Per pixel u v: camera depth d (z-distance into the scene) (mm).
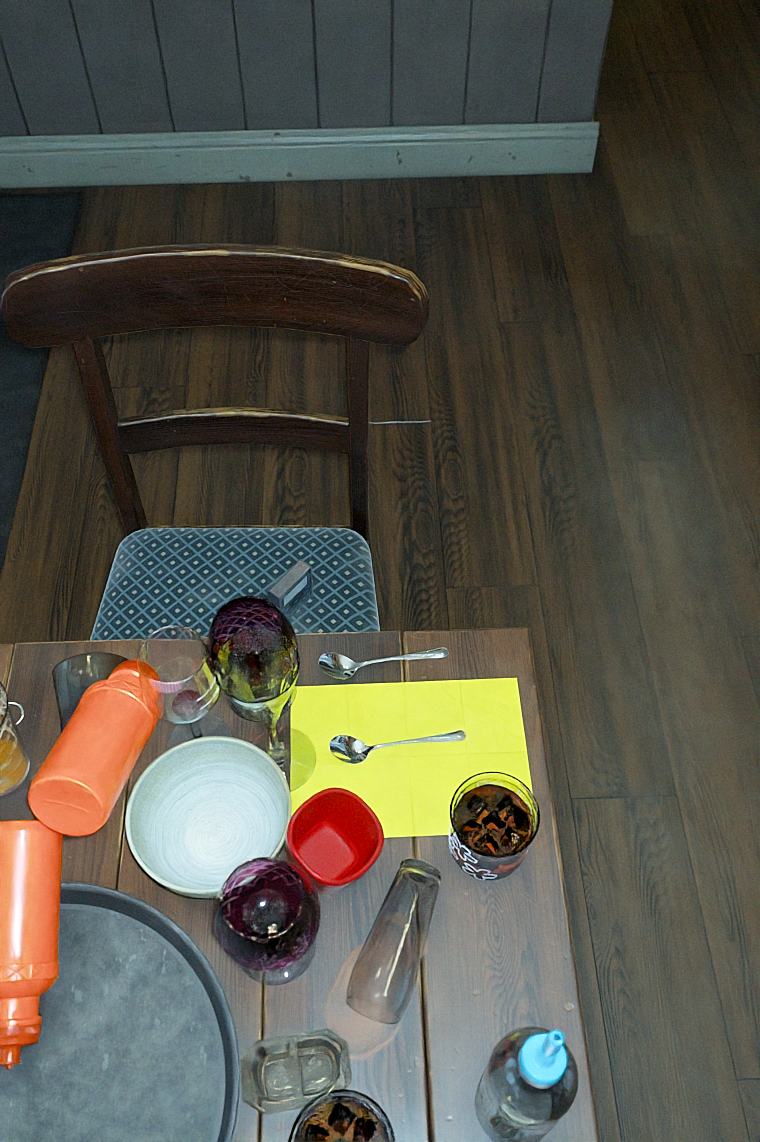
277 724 1075
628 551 2127
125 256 1271
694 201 2790
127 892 976
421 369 2432
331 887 903
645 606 2050
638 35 3277
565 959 938
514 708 1082
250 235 2721
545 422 2333
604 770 1852
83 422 2344
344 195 2816
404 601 2061
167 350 2475
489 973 932
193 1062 887
